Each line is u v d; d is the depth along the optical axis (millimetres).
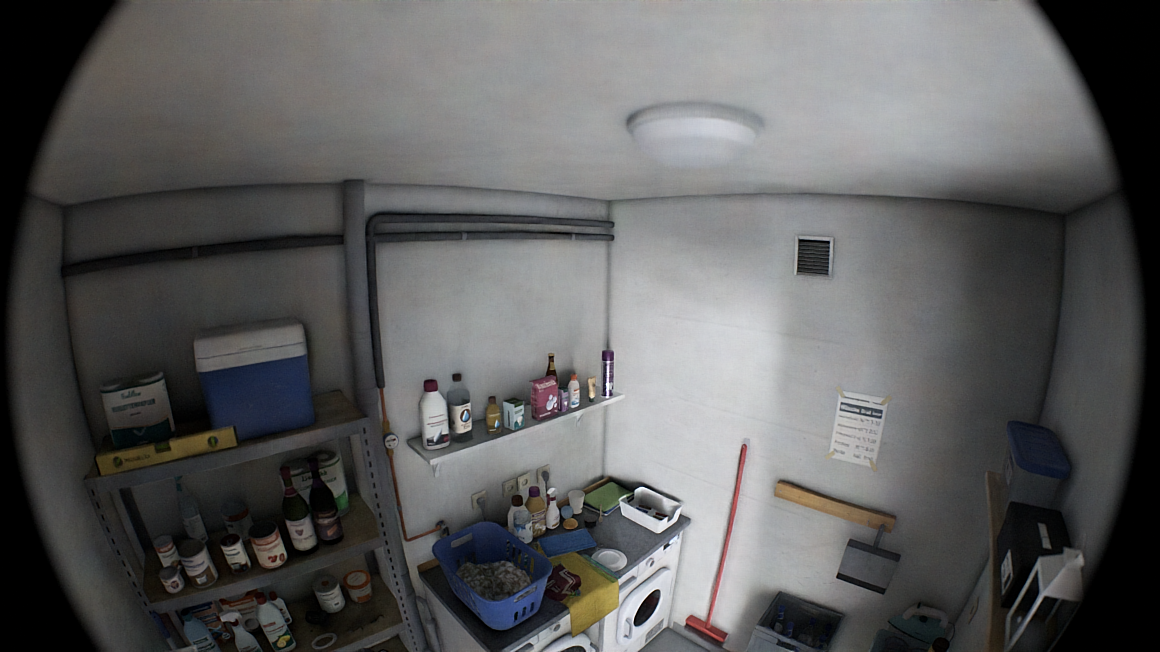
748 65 468
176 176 795
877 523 1441
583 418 2410
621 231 2258
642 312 2240
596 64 506
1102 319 529
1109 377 463
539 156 1122
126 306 884
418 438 1700
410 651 1785
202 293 1069
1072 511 514
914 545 1342
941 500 1263
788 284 1666
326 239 1309
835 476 1599
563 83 578
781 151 913
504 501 2095
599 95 631
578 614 1608
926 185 1002
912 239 1273
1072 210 722
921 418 1321
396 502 1675
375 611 1404
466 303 1789
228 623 1119
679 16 364
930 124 529
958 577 1184
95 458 646
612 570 1792
